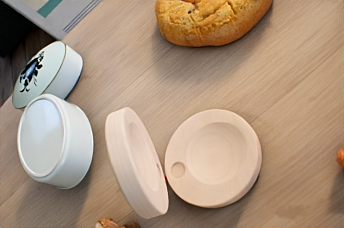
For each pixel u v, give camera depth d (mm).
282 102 158
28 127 215
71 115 201
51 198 223
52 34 1487
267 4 179
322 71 152
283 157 147
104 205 193
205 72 193
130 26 253
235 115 159
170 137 187
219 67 189
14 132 290
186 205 164
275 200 140
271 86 165
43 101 216
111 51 253
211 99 183
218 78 186
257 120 162
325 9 164
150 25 240
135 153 140
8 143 289
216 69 189
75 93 257
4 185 266
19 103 252
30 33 2172
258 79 171
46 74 241
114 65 243
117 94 227
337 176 128
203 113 169
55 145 190
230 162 153
